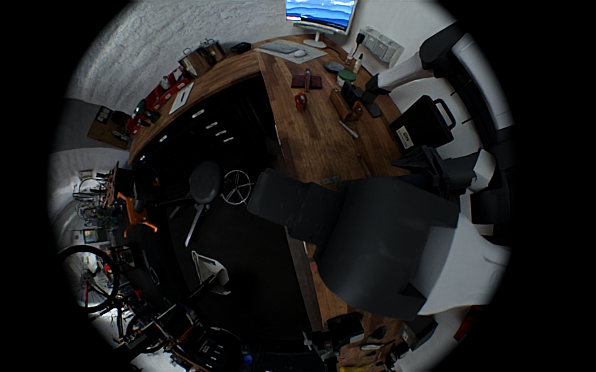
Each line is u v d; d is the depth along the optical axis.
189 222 1.288
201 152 1.135
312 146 0.370
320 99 0.394
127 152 0.972
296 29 0.497
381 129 0.349
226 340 0.910
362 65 0.410
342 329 0.207
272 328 0.936
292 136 0.383
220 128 0.885
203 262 1.176
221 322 1.002
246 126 0.982
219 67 0.538
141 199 0.468
